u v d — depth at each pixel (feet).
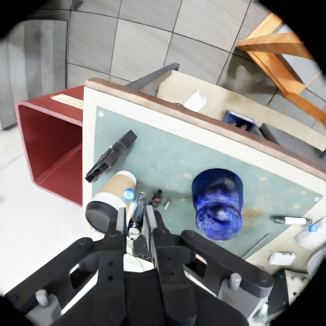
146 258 1.350
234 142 0.799
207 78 3.193
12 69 2.497
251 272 0.258
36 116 1.526
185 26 2.788
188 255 0.353
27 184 2.279
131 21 2.949
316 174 0.760
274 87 2.932
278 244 1.108
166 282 0.231
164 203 1.154
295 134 2.547
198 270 0.345
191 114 0.803
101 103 0.868
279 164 0.794
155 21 2.855
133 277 0.262
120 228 0.394
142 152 0.963
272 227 1.022
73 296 0.289
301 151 1.055
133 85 1.292
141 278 0.260
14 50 2.356
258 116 2.578
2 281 1.353
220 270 0.285
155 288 0.242
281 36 1.069
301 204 0.871
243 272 0.260
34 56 2.809
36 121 1.550
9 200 2.021
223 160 0.858
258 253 1.217
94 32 3.201
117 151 0.759
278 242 1.097
